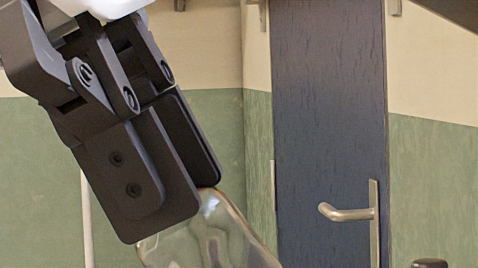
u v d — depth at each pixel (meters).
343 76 1.931
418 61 1.504
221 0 3.075
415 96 1.525
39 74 0.376
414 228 1.555
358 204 1.866
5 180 3.026
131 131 0.416
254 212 2.984
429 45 1.453
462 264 1.360
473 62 1.293
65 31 0.424
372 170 1.767
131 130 0.417
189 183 0.422
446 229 1.417
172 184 0.422
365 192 1.817
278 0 2.503
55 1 0.386
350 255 1.936
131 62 0.467
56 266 3.056
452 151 1.382
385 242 1.708
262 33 2.733
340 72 1.951
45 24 0.409
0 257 3.035
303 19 2.242
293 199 2.432
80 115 0.405
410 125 1.554
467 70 1.315
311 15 2.165
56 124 0.414
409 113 1.556
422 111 1.497
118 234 0.429
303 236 2.340
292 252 2.470
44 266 3.052
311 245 2.263
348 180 1.928
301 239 2.363
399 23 1.583
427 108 1.475
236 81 3.092
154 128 0.418
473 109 1.301
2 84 3.011
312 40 2.167
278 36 2.523
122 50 0.476
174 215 0.424
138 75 0.462
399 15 1.581
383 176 1.705
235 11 3.082
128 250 3.079
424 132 1.492
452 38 1.362
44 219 3.045
